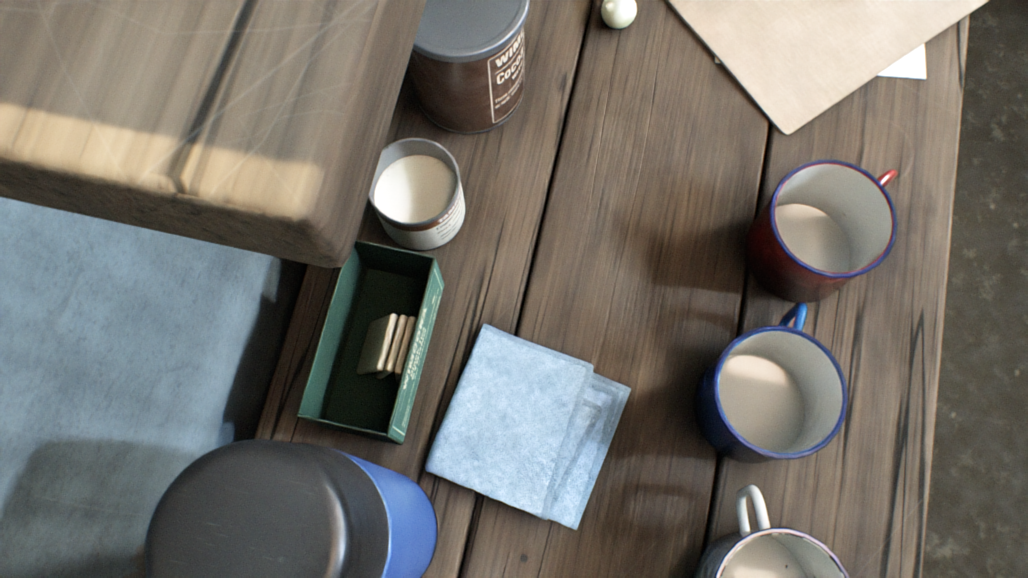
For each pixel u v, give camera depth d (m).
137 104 0.104
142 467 0.492
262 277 0.617
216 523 0.312
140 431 0.481
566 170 0.666
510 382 0.611
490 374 0.611
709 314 0.631
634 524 0.589
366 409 0.611
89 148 0.103
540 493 0.587
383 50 0.113
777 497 0.594
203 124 0.103
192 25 0.107
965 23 0.701
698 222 0.652
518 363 0.615
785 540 0.556
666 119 0.677
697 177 0.663
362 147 0.113
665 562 0.582
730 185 0.661
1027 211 1.546
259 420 0.677
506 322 0.631
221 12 0.108
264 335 0.647
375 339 0.592
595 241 0.648
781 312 0.632
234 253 0.558
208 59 0.106
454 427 0.599
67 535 0.427
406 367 0.554
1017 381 1.457
